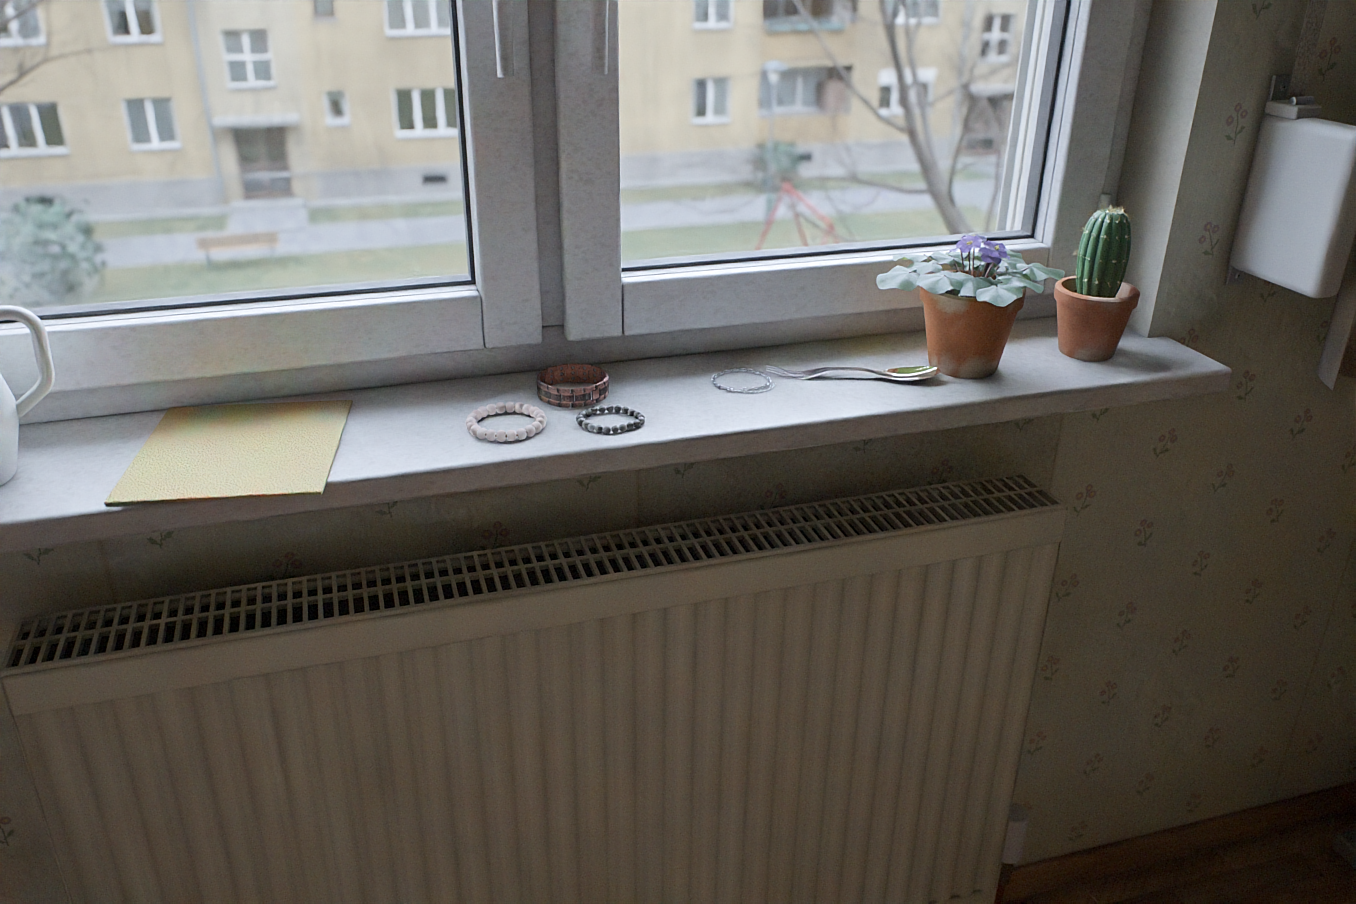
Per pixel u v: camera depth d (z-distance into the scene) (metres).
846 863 1.387
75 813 1.035
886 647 1.245
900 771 1.341
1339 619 1.651
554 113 1.104
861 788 1.331
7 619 1.061
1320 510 1.537
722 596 1.146
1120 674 1.560
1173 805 1.726
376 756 1.109
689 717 1.204
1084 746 1.604
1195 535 1.486
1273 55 1.205
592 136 1.102
